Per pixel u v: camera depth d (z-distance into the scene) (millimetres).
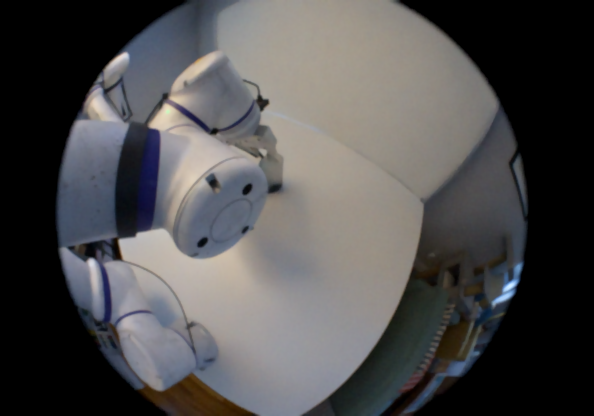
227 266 444
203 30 431
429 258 920
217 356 283
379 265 475
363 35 233
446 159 404
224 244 126
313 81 591
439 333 258
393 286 435
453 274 710
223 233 115
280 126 844
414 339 292
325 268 466
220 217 100
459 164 347
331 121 736
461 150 304
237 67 719
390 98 430
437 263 901
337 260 481
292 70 589
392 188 666
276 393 225
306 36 361
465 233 542
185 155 82
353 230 538
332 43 349
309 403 195
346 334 356
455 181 479
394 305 398
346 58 389
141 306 174
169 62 595
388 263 479
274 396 215
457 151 327
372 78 408
